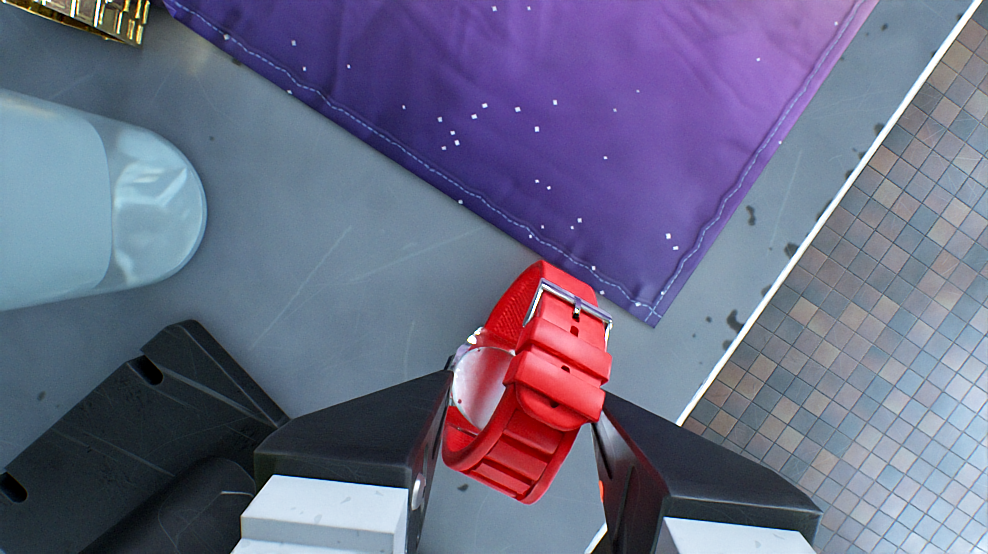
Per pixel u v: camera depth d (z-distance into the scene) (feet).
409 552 0.235
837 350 3.115
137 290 0.555
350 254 0.556
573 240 0.557
